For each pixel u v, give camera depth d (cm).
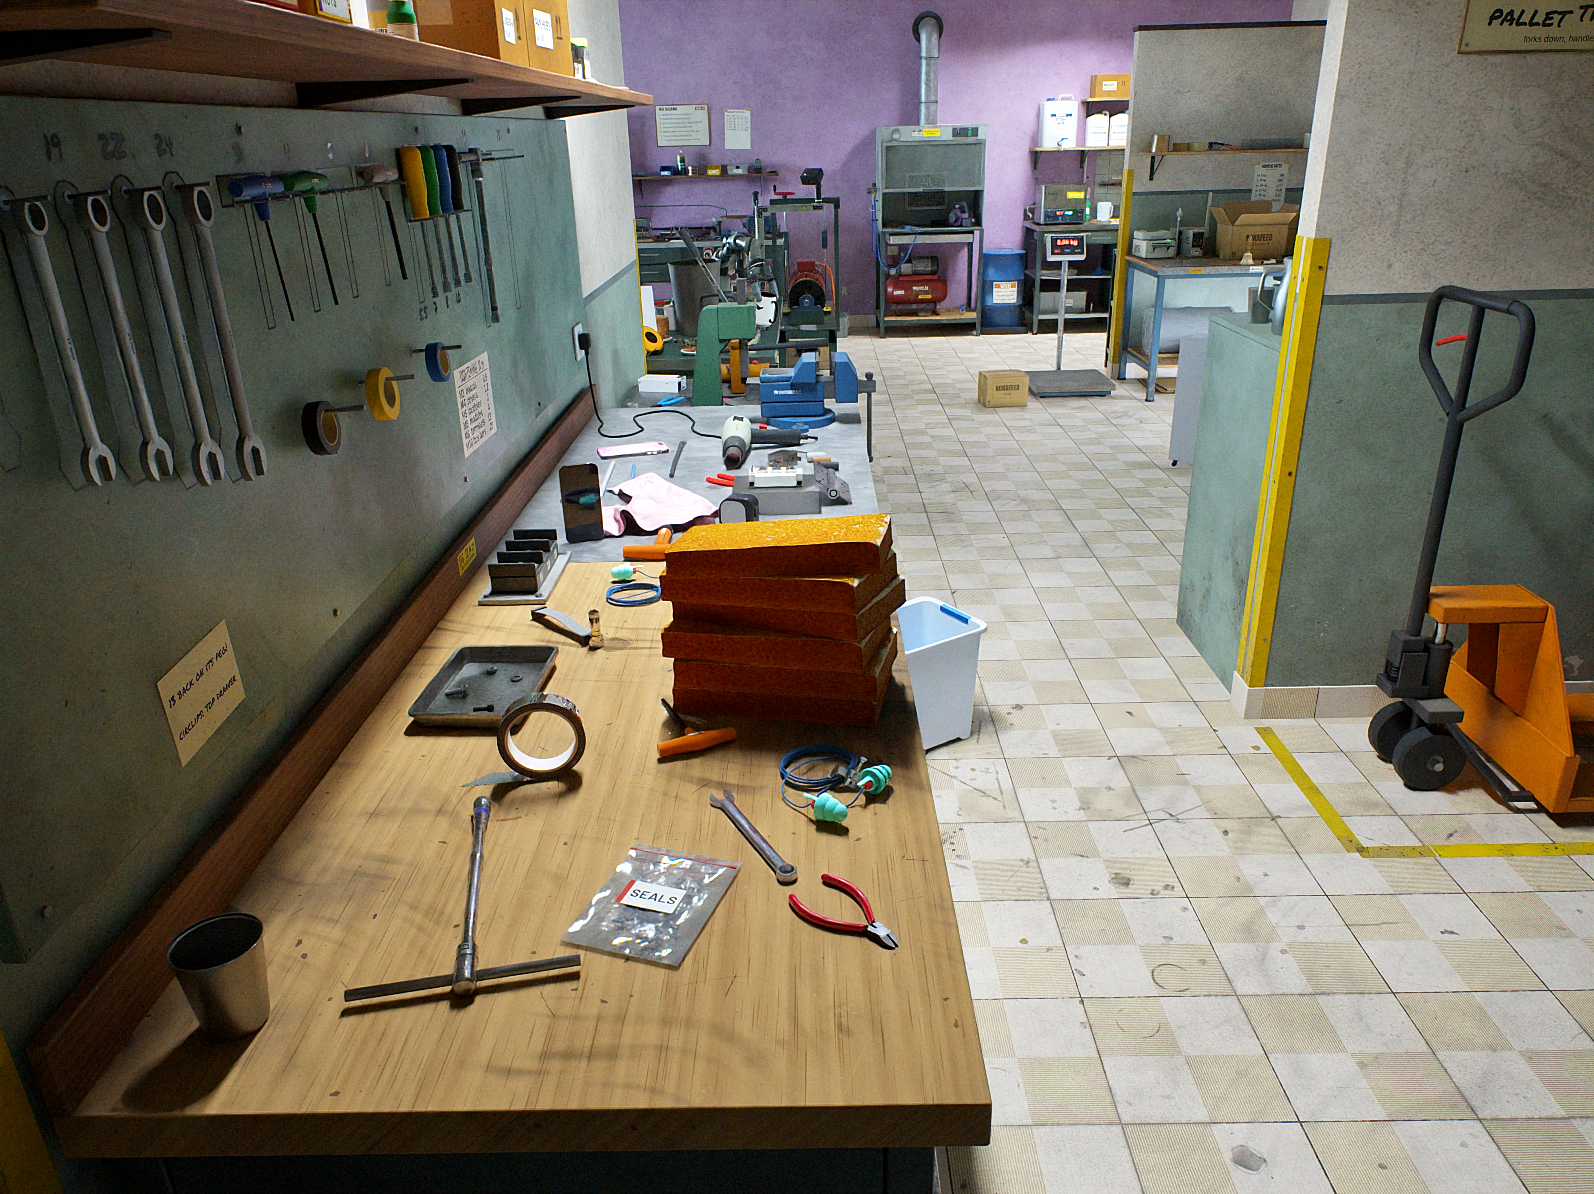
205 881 106.3
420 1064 90.8
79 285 91.2
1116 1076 202.7
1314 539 301.7
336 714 136.0
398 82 134.8
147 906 99.4
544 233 253.2
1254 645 313.8
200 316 109.3
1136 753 306.3
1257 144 701.0
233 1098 88.0
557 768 130.5
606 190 344.2
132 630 97.4
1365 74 258.3
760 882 111.8
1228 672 337.3
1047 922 242.3
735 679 141.3
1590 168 265.8
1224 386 335.7
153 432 97.0
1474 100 260.3
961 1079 88.0
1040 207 892.0
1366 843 265.8
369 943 104.7
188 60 95.7
